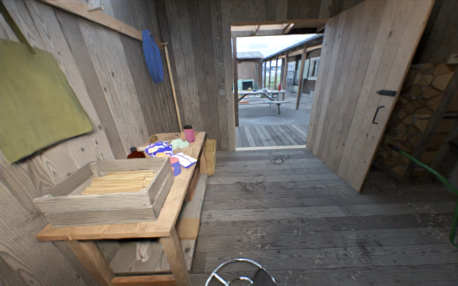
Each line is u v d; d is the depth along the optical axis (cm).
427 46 185.6
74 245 75.7
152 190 66.6
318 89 236.0
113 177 80.9
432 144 173.0
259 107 641.0
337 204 163.1
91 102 96.8
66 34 83.1
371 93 153.0
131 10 143.0
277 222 146.2
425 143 165.8
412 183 188.0
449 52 167.6
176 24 207.6
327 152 225.3
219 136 275.8
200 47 219.0
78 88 88.2
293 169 224.5
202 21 206.7
